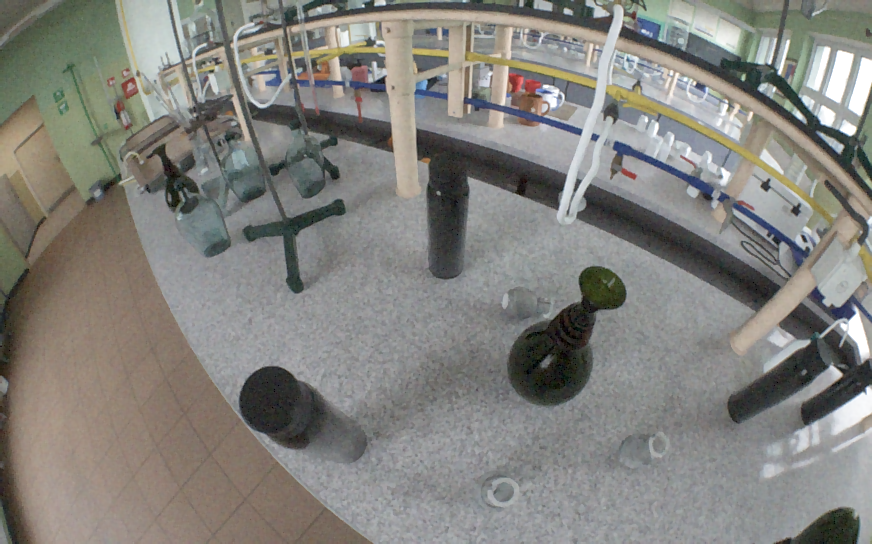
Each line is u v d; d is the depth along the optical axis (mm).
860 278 125
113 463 748
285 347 488
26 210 2123
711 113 2022
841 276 160
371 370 467
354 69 1432
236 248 659
